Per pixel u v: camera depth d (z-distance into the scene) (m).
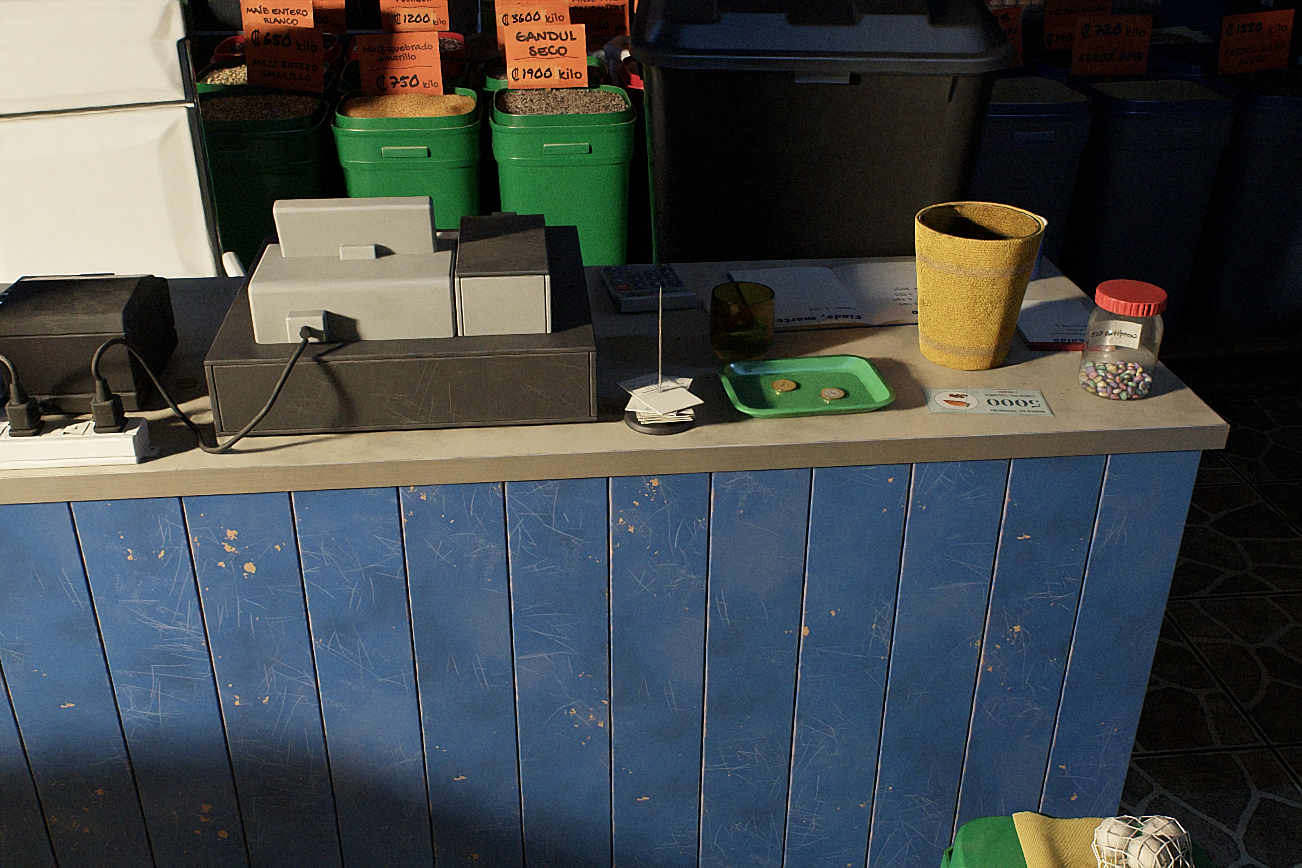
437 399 1.375
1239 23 3.442
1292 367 3.685
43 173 2.550
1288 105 3.269
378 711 1.499
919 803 1.656
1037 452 1.420
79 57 2.510
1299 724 2.335
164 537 1.363
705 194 2.299
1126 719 1.626
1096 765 1.657
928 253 1.496
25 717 1.451
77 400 1.414
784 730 1.576
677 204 2.320
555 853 1.631
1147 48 3.430
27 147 2.529
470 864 1.625
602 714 1.535
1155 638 1.569
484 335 1.392
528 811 1.594
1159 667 2.479
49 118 2.541
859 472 1.415
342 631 1.442
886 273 1.824
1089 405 1.469
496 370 1.367
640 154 3.533
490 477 1.363
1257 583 2.736
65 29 2.485
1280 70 3.548
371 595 1.424
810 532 1.445
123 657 1.428
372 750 1.524
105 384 1.308
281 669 1.457
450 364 1.358
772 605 1.486
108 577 1.379
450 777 1.556
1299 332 3.636
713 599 1.474
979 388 1.505
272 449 1.363
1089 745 1.640
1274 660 2.501
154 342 1.486
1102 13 3.777
